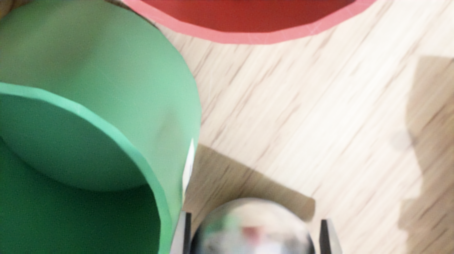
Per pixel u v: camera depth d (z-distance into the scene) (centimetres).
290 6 20.0
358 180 28.3
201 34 19.7
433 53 25.2
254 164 28.9
